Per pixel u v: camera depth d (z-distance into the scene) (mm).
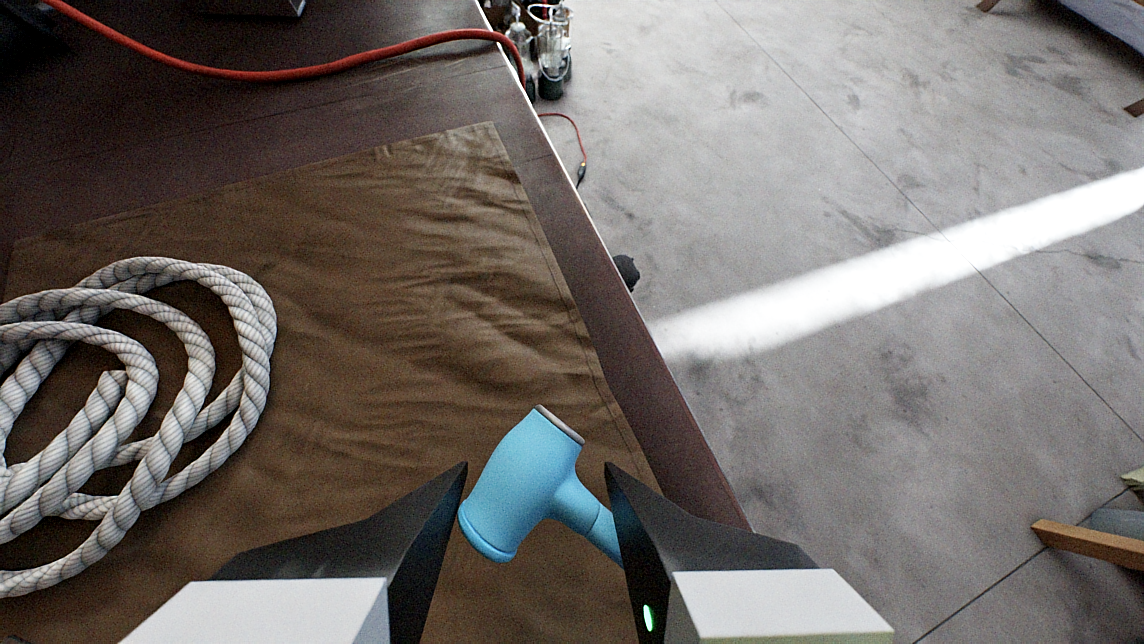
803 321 1243
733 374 1153
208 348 192
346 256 227
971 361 1212
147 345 199
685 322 1219
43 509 149
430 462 181
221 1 309
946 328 1259
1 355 184
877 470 1055
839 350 1205
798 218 1429
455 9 346
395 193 249
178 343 200
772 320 1239
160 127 267
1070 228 1477
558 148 1521
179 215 234
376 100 289
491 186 256
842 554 963
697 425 198
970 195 1526
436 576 84
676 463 189
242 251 225
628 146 1546
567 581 164
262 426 184
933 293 1315
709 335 1204
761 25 1974
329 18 330
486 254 233
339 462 179
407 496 88
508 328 213
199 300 211
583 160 1500
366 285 220
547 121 1585
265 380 182
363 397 193
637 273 424
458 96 296
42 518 164
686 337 1197
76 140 258
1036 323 1285
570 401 197
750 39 1915
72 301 186
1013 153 1647
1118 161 1660
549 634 156
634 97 1678
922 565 961
